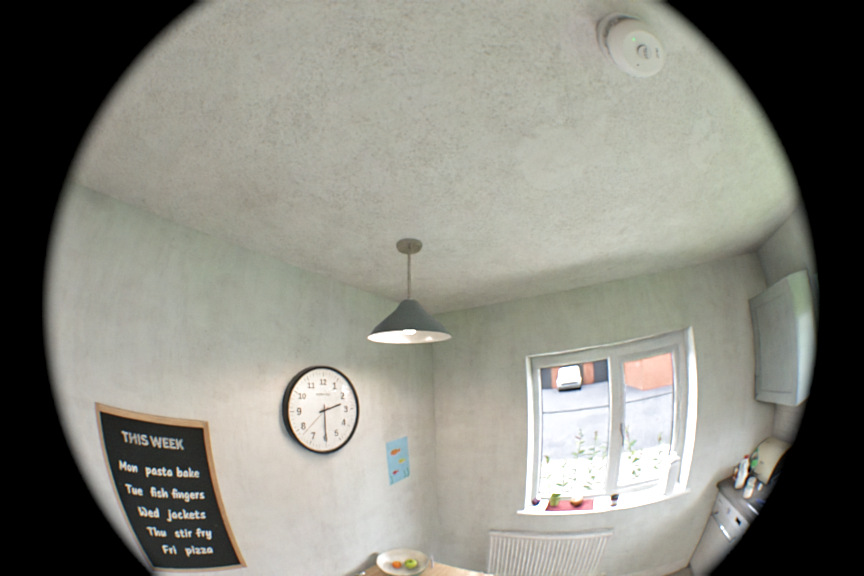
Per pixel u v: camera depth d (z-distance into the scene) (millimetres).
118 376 313
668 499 728
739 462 428
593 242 928
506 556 1152
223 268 769
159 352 491
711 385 816
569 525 1088
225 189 525
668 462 877
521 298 1699
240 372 775
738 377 668
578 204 698
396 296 1583
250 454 705
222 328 741
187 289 624
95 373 217
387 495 1252
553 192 657
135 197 356
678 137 311
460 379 1811
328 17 172
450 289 1490
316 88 321
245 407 755
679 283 1089
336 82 319
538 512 1228
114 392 280
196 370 614
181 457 441
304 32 189
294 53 227
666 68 151
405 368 1661
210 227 674
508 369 1644
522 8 162
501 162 561
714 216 540
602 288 1407
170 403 485
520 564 1075
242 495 596
